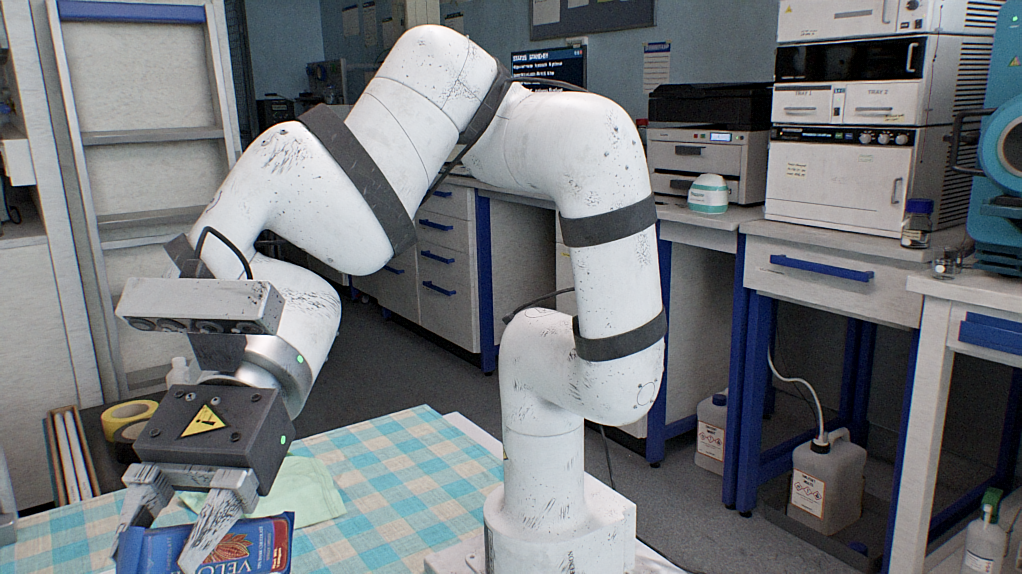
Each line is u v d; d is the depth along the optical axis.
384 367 3.400
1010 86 1.292
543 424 0.658
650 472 2.406
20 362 2.006
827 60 1.916
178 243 0.470
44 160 1.942
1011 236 1.331
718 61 2.737
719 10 2.694
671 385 2.439
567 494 0.682
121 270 2.122
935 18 1.507
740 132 2.064
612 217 0.510
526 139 0.529
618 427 2.473
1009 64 1.288
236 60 5.543
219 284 0.411
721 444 2.346
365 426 1.118
